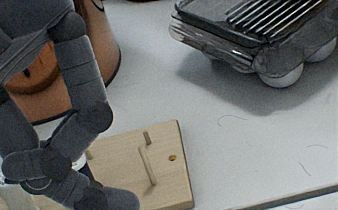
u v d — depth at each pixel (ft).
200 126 2.347
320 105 2.278
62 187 1.495
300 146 2.149
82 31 1.425
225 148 2.228
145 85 2.622
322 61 2.463
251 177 2.095
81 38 1.420
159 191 2.082
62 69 1.438
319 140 2.149
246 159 2.163
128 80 2.678
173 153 2.203
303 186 2.014
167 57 2.737
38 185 1.475
